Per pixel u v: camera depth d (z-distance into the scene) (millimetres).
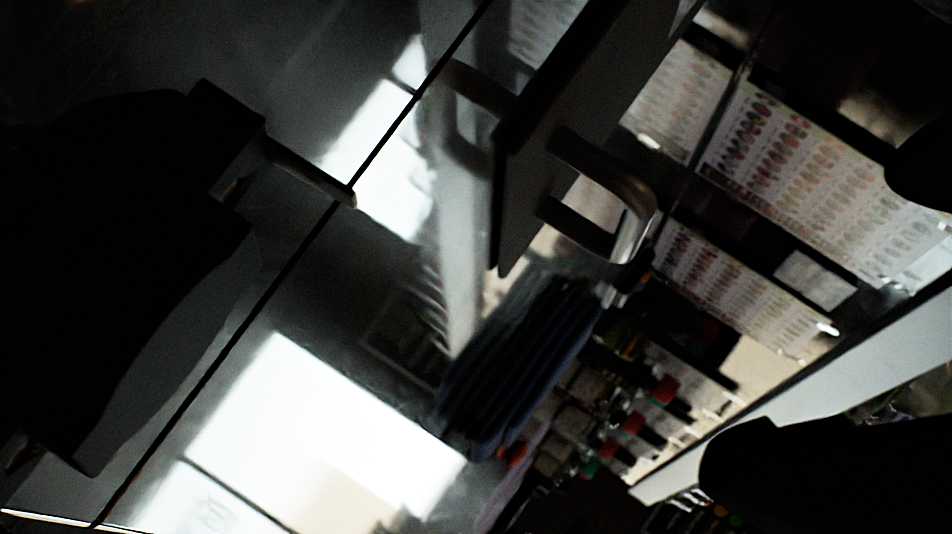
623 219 582
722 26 967
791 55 1390
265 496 523
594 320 1165
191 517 430
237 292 188
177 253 172
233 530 508
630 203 556
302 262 356
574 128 590
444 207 480
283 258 338
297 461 537
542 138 531
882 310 1874
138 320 168
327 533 770
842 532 157
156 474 359
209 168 177
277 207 308
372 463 753
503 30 393
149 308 168
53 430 170
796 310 2051
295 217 325
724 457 175
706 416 3156
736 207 1861
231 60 233
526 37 426
